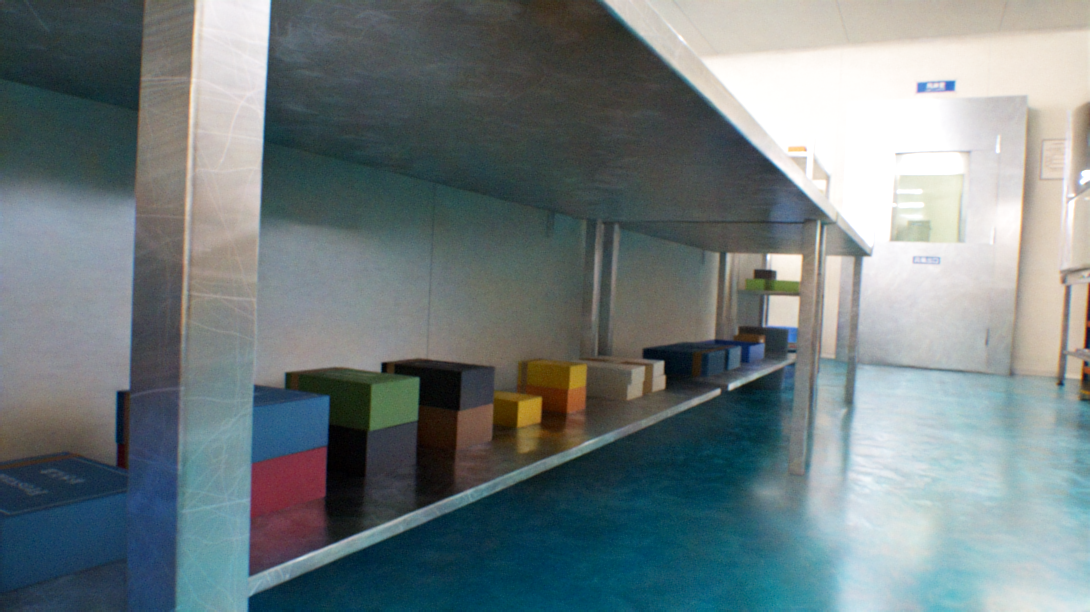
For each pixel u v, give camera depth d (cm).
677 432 266.8
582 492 182.4
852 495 190.6
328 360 145.9
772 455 235.2
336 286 146.7
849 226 250.2
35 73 86.5
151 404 32.5
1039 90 569.3
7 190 92.0
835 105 640.5
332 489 97.9
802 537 155.2
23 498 66.2
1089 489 206.1
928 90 605.8
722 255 395.7
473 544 142.1
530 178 157.3
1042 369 570.4
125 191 106.3
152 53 32.3
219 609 33.7
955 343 569.6
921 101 582.4
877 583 131.0
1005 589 129.8
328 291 144.8
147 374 32.6
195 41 31.0
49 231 97.1
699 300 381.9
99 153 102.5
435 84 85.1
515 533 149.7
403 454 111.3
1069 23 551.9
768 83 666.8
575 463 212.2
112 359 106.1
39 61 81.2
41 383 97.3
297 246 136.9
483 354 197.5
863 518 170.6
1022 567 141.3
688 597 121.9
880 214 594.0
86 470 76.7
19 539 61.8
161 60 32.0
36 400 96.8
